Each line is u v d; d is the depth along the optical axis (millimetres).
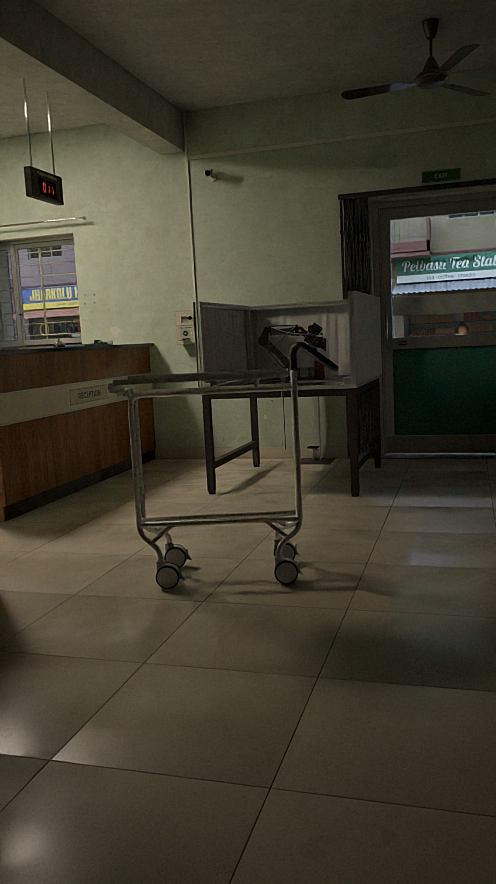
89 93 4897
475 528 4016
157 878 1509
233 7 4485
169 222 6653
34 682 2426
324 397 6492
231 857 1559
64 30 4585
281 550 3267
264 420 6675
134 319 6884
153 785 1827
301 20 4719
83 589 3334
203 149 6470
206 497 5162
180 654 2587
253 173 6379
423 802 1709
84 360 5701
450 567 3381
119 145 6678
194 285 6657
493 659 2424
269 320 6119
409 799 1722
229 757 1933
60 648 2690
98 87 5003
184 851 1585
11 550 4050
